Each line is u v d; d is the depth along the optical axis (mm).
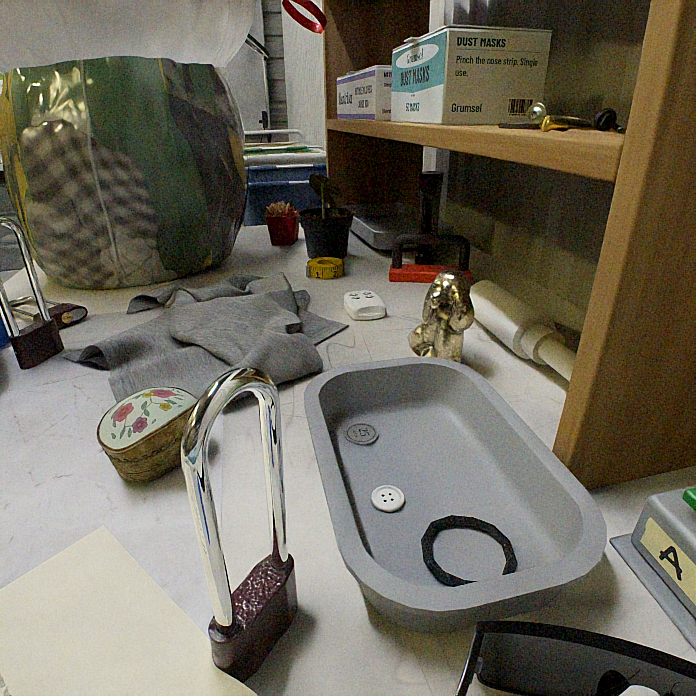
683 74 173
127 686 183
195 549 247
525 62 419
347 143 891
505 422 283
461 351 414
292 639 204
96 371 421
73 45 466
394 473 294
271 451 169
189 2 489
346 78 742
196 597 221
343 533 209
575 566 190
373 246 738
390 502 269
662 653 147
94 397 382
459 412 343
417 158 932
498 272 661
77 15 439
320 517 268
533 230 678
